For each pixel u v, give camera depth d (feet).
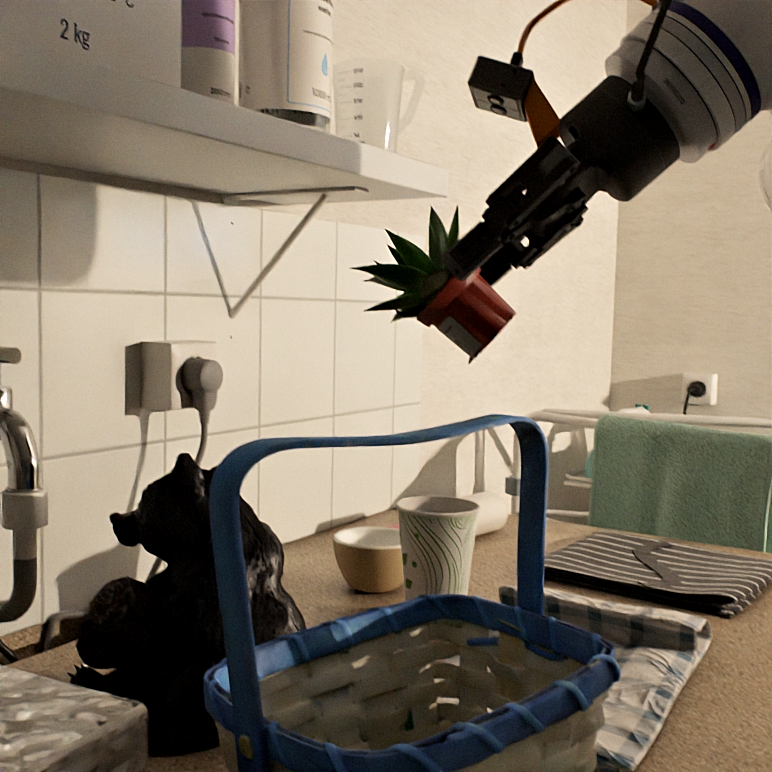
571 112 2.034
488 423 1.571
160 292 3.027
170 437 3.109
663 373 6.920
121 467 2.933
